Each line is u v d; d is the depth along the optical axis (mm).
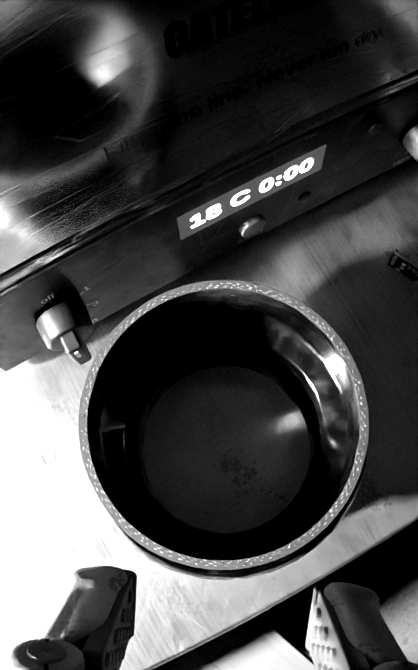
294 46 234
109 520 294
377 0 229
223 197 316
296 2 208
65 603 113
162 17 186
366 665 96
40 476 375
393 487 366
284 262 406
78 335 324
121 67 198
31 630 350
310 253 408
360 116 310
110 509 263
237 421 381
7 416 386
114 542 364
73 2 163
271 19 212
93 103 208
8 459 379
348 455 286
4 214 237
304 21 222
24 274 286
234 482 371
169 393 387
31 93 187
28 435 382
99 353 281
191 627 349
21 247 265
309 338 304
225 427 380
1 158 207
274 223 381
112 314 401
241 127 270
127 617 118
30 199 238
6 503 371
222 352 365
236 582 355
